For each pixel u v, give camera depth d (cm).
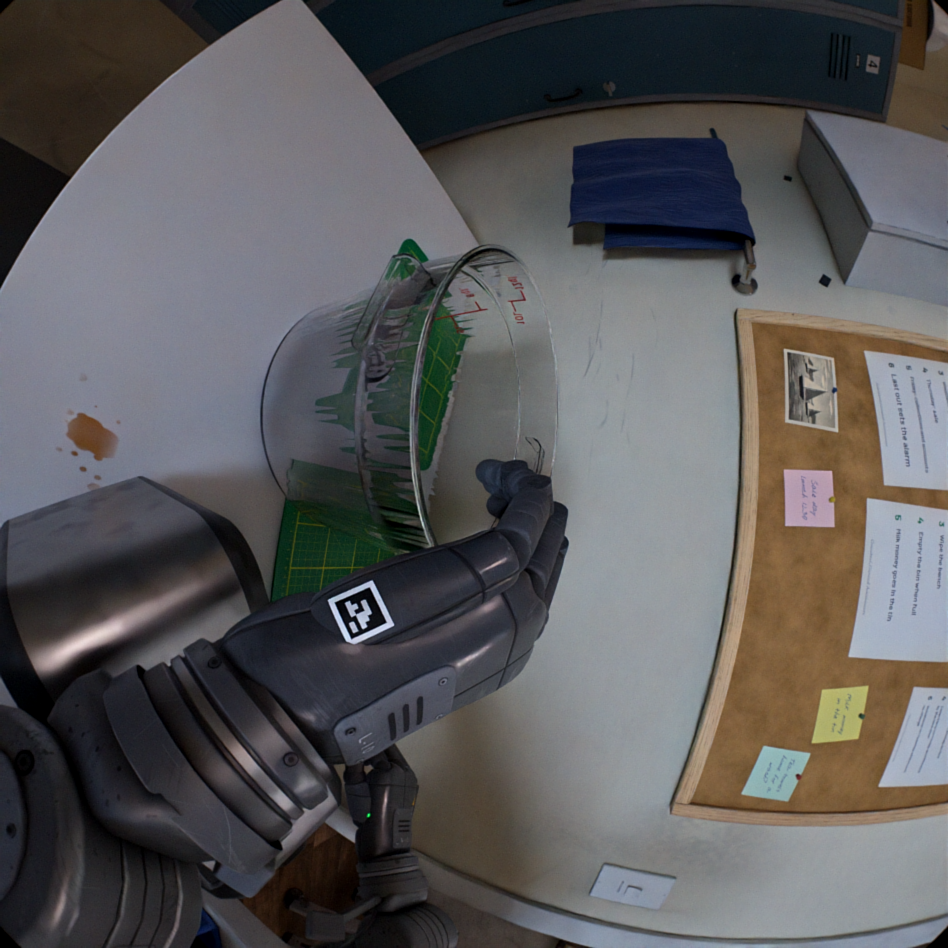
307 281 36.4
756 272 49.8
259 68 22.6
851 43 23.8
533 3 47.7
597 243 64.4
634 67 59.0
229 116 22.6
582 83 68.1
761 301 48.6
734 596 40.2
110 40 29.1
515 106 80.0
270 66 23.5
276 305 33.6
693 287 54.3
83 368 18.5
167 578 13.1
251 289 30.7
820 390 40.8
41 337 15.1
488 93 77.0
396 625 9.6
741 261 51.4
